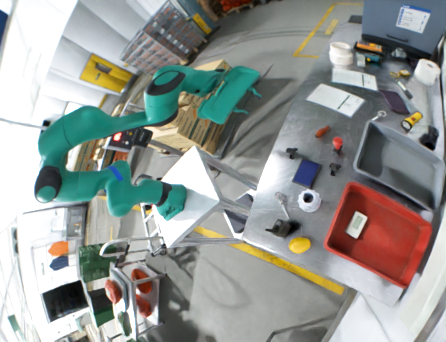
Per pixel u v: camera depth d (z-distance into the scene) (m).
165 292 2.341
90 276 2.137
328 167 0.512
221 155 1.472
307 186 0.549
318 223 0.584
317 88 0.387
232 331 2.045
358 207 0.515
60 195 0.193
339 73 0.304
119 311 2.009
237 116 1.277
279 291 1.698
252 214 0.660
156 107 0.197
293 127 0.499
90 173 0.268
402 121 0.305
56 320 3.166
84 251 1.820
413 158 0.370
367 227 0.522
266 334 1.883
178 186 0.665
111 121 0.160
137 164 1.993
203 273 1.975
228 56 0.896
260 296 1.785
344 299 1.493
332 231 0.549
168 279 2.242
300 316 1.688
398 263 0.510
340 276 0.606
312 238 0.607
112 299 1.672
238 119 1.324
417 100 0.214
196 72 0.159
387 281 0.545
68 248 3.192
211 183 0.650
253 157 1.418
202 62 1.008
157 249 1.809
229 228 1.709
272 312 1.785
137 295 2.346
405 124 0.314
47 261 2.315
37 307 2.132
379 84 0.262
